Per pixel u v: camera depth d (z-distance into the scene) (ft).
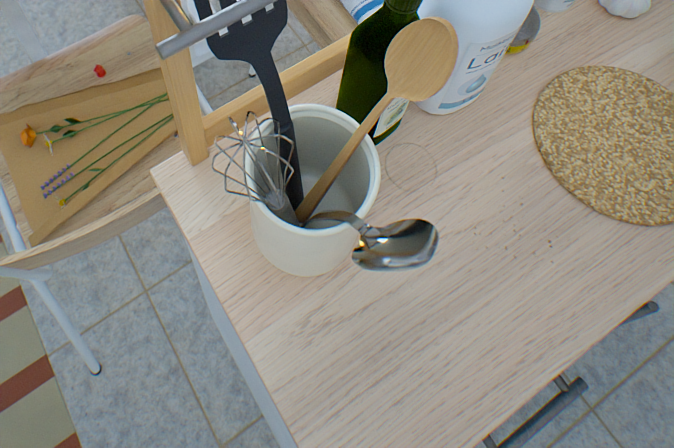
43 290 3.880
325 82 2.568
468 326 2.090
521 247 2.220
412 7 1.776
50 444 4.465
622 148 2.376
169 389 4.635
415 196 2.315
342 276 2.172
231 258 2.206
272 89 1.836
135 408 4.578
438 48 1.642
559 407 2.224
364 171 1.966
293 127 1.943
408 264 1.399
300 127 2.038
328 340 2.070
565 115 2.448
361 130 1.867
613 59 2.615
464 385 2.004
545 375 2.018
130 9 6.414
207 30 1.459
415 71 1.714
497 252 2.211
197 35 1.452
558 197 2.312
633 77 2.533
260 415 4.546
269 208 1.898
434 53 1.656
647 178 2.316
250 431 4.497
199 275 3.587
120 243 5.177
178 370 4.696
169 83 1.879
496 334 2.078
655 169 2.334
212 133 2.294
